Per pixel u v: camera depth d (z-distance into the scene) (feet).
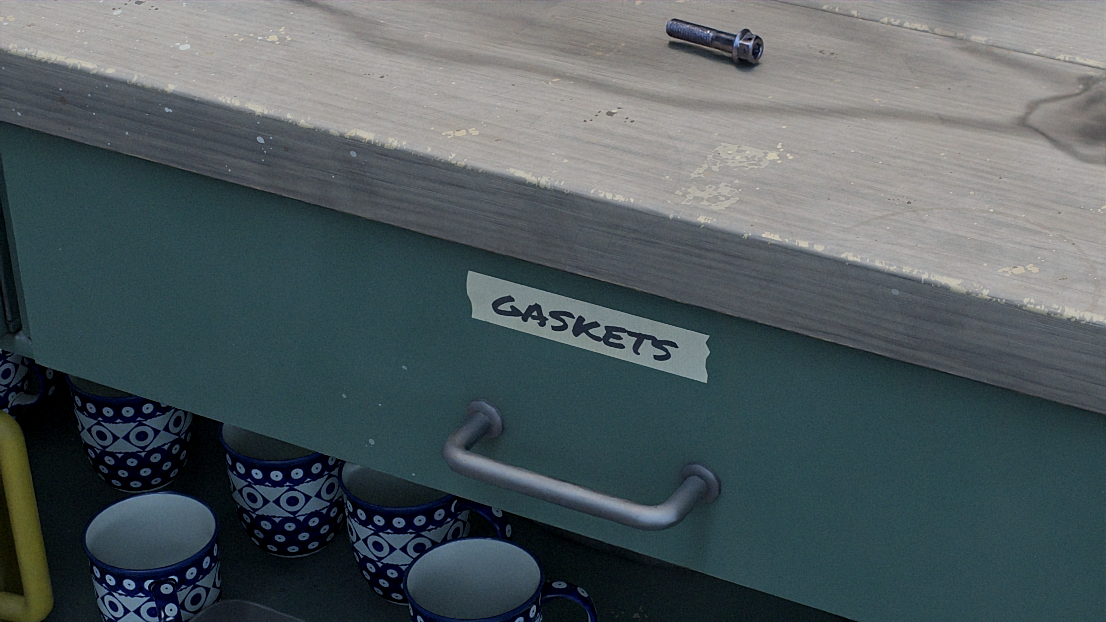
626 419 3.722
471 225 3.638
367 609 6.360
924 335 3.348
